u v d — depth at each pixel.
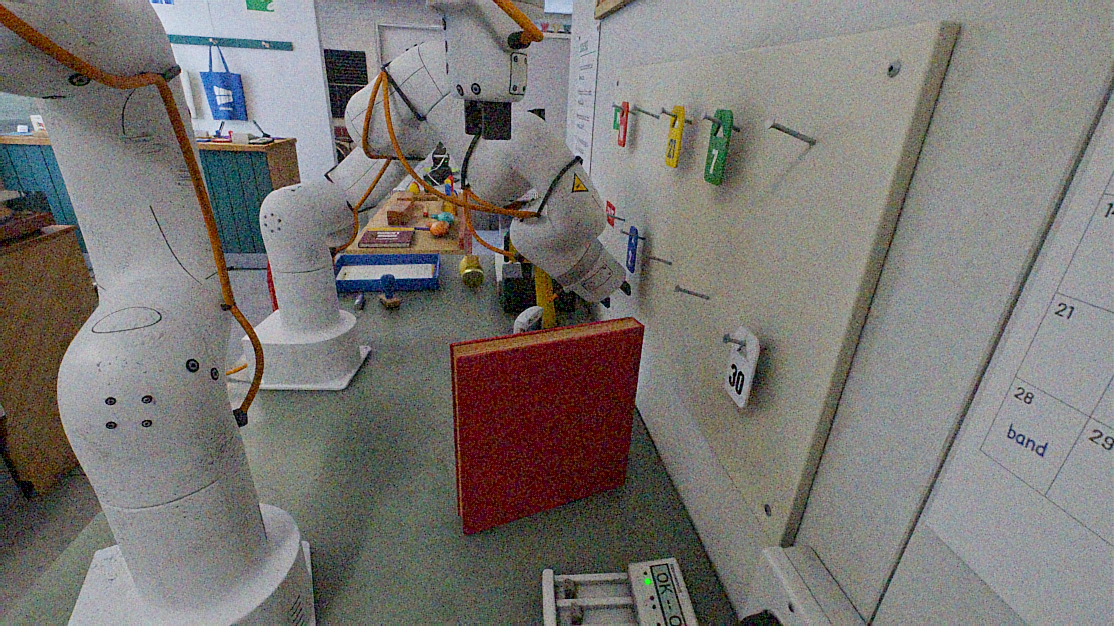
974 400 0.223
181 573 0.321
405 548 0.480
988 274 0.216
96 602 0.340
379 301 1.023
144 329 0.283
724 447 0.431
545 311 0.912
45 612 0.407
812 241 0.312
